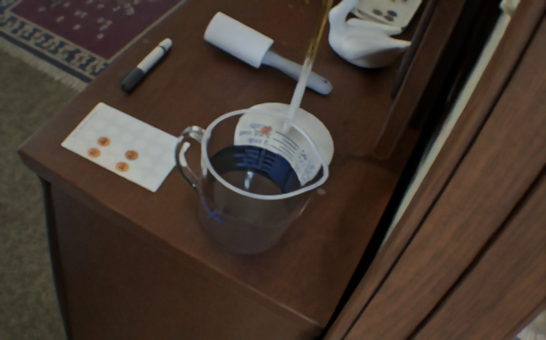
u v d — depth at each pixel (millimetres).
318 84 992
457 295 484
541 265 437
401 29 1169
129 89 915
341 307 1044
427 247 481
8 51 2071
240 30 977
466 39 1581
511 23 369
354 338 609
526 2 330
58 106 1950
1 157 1766
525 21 333
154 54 964
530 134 374
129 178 815
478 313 486
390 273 522
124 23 2285
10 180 1720
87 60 2111
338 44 1049
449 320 508
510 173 400
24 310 1471
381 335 585
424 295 519
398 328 566
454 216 448
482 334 518
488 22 900
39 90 1978
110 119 876
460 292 480
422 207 464
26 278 1532
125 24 2282
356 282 1004
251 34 979
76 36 2184
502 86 370
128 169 824
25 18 2200
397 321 559
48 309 1491
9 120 1866
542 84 348
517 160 391
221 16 980
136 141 859
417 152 1263
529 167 390
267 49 982
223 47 989
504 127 381
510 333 508
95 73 2076
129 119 884
